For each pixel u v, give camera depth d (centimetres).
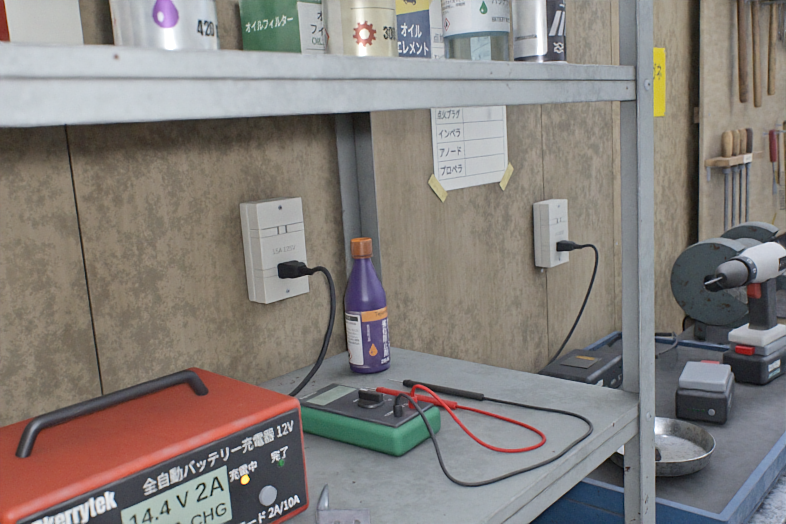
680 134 193.9
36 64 30.0
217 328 88.8
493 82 54.2
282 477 56.8
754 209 231.9
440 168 118.7
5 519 42.7
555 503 100.8
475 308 129.0
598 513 96.7
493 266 132.3
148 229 81.1
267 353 94.8
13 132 70.0
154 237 81.7
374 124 106.8
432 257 119.0
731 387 117.9
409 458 68.6
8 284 70.5
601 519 96.6
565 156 149.1
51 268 73.5
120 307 79.3
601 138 160.4
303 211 97.8
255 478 54.9
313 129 98.1
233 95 37.2
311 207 98.8
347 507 60.5
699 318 161.2
